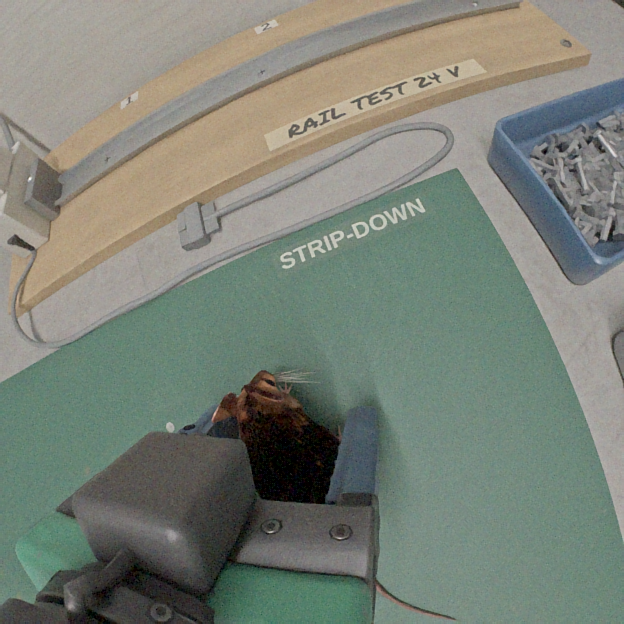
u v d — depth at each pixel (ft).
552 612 0.351
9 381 0.746
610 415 0.423
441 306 0.533
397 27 0.672
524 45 0.605
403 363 0.524
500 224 0.553
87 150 0.873
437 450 0.475
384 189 0.611
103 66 0.844
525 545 0.398
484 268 0.531
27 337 0.723
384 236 0.590
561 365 0.459
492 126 0.609
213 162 0.703
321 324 0.574
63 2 0.617
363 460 0.323
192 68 0.851
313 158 0.687
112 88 0.924
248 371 0.583
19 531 0.615
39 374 0.717
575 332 0.473
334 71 0.701
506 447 0.450
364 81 0.670
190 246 0.683
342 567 0.176
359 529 0.206
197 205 0.693
